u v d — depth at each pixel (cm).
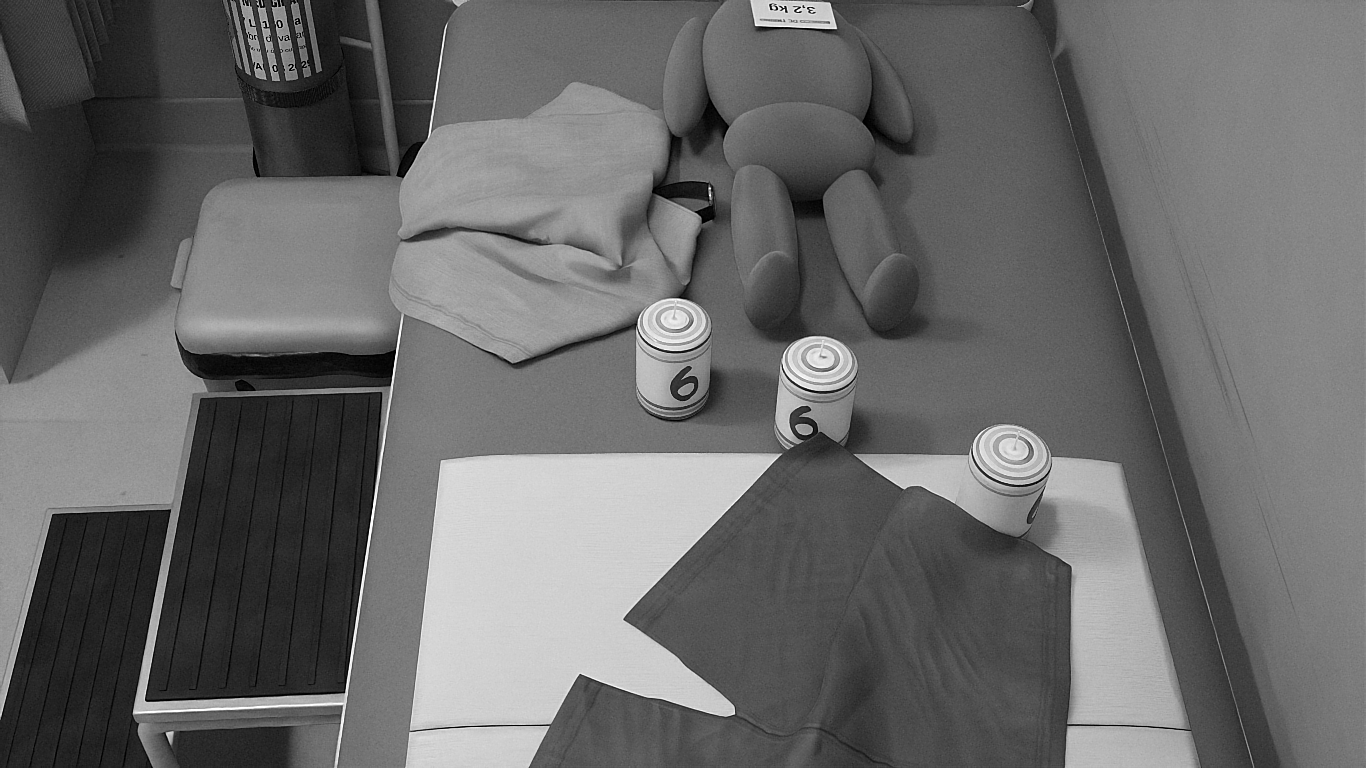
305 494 153.8
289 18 199.6
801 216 132.0
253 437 158.7
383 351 173.4
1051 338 123.6
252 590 146.2
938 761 97.4
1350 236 97.0
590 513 110.1
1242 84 114.6
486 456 113.7
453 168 133.0
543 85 143.5
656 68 145.4
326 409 161.5
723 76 133.3
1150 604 107.0
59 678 160.0
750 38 133.8
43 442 206.6
